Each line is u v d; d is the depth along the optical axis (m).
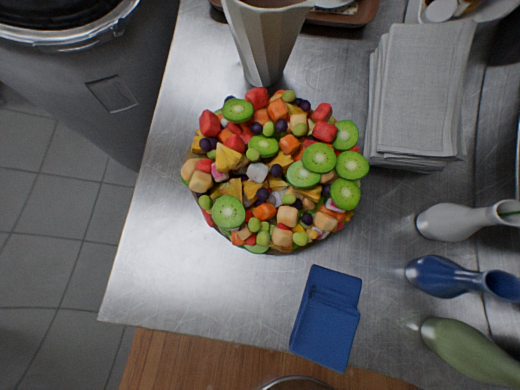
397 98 0.461
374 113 0.479
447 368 0.434
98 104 0.671
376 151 0.448
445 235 0.426
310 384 0.533
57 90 0.630
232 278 0.459
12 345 1.273
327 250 0.470
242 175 0.412
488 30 0.559
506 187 0.445
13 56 0.576
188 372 0.555
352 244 0.472
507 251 0.429
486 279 0.364
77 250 1.354
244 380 0.551
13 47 0.561
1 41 0.558
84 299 1.305
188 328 0.442
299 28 0.399
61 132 1.492
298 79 0.544
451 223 0.411
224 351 0.562
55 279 1.325
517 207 0.362
